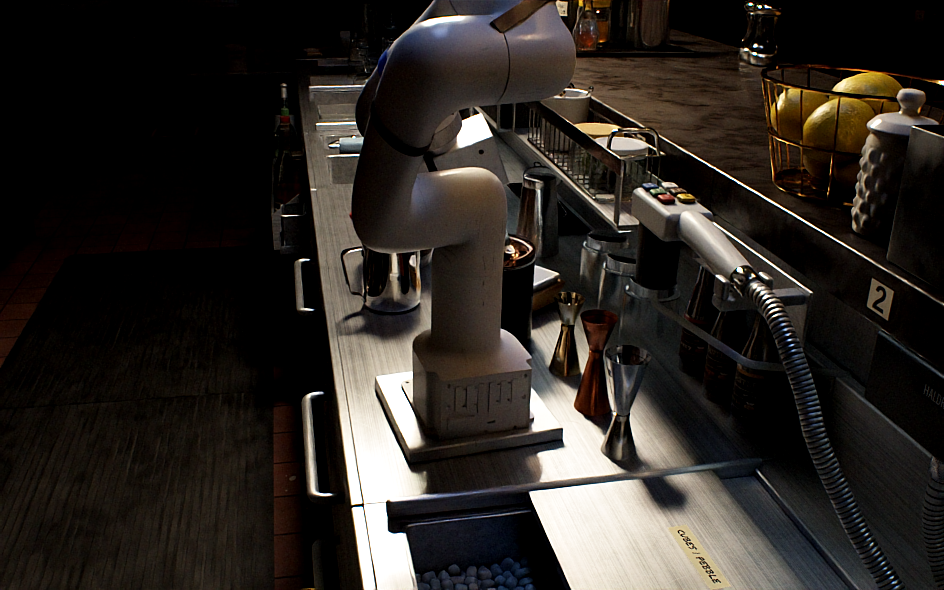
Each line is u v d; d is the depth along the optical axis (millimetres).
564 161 1303
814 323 1033
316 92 3016
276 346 2967
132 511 2109
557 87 812
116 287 3393
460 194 923
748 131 1193
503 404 987
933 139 665
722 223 1247
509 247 1184
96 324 3076
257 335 3033
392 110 779
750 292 784
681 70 1691
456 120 1047
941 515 738
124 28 5409
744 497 909
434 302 995
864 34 6298
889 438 870
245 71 6914
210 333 3038
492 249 958
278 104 6823
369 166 839
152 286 3407
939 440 709
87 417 2499
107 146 4942
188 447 2378
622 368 934
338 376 1147
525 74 782
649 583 767
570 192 1854
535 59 781
